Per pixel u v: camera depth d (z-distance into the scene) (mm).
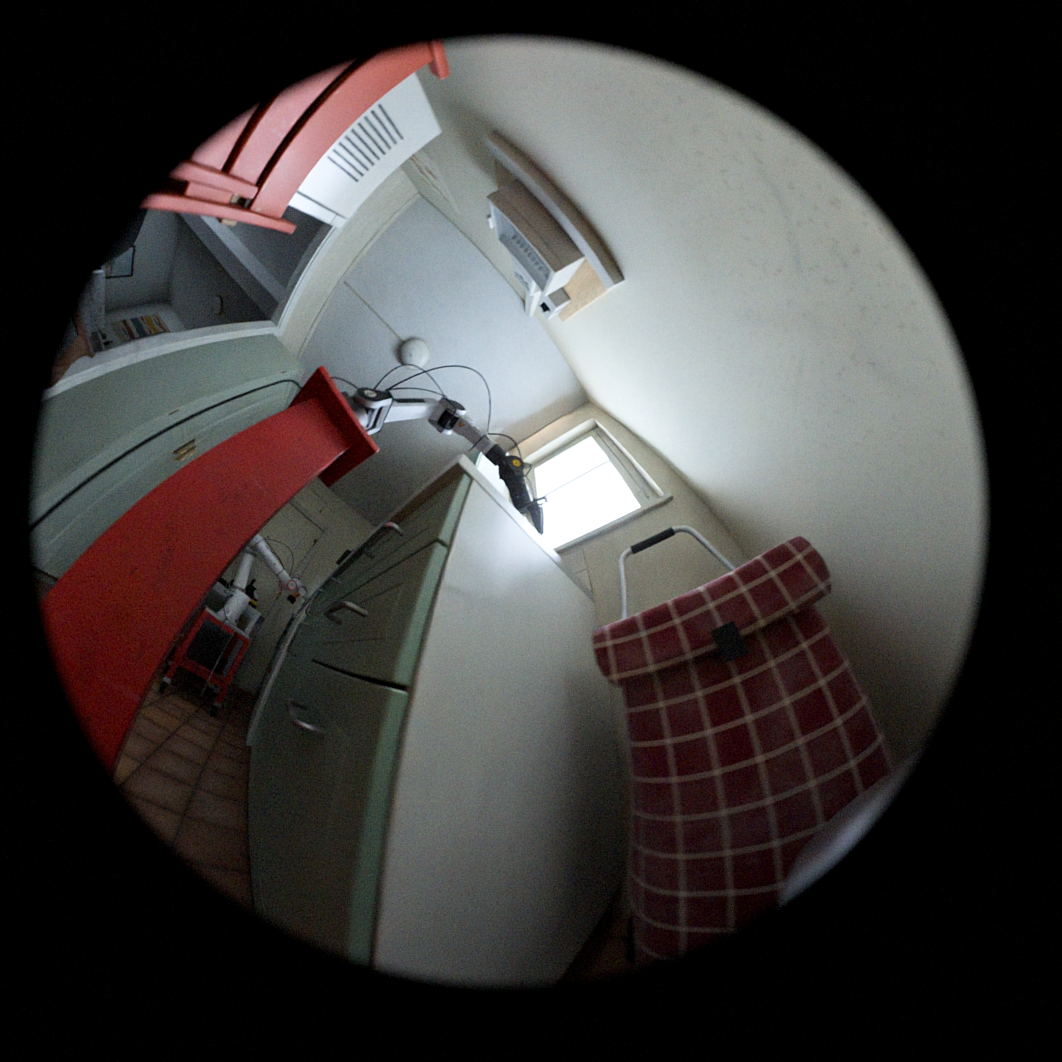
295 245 642
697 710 132
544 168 122
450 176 271
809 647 84
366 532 2854
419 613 175
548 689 256
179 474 69
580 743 238
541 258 316
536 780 146
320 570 2056
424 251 975
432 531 265
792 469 174
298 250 689
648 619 229
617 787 233
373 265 992
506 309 1336
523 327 1431
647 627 223
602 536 801
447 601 206
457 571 238
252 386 763
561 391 1773
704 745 101
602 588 661
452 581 225
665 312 263
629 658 210
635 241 175
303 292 812
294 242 616
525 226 256
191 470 80
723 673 140
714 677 144
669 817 65
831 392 70
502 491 1452
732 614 156
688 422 450
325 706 149
